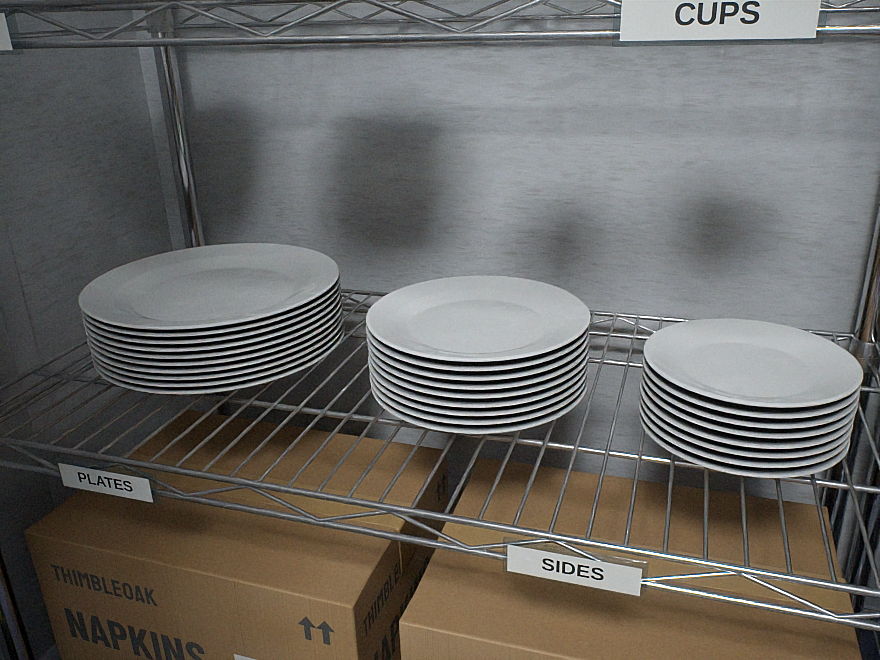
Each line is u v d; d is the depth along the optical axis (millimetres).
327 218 1070
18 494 936
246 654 766
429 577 727
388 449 938
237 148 1072
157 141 1108
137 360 734
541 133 935
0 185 870
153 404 1163
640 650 638
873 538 936
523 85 920
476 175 980
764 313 933
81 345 915
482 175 977
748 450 595
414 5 924
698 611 677
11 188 885
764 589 699
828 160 849
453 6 910
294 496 853
